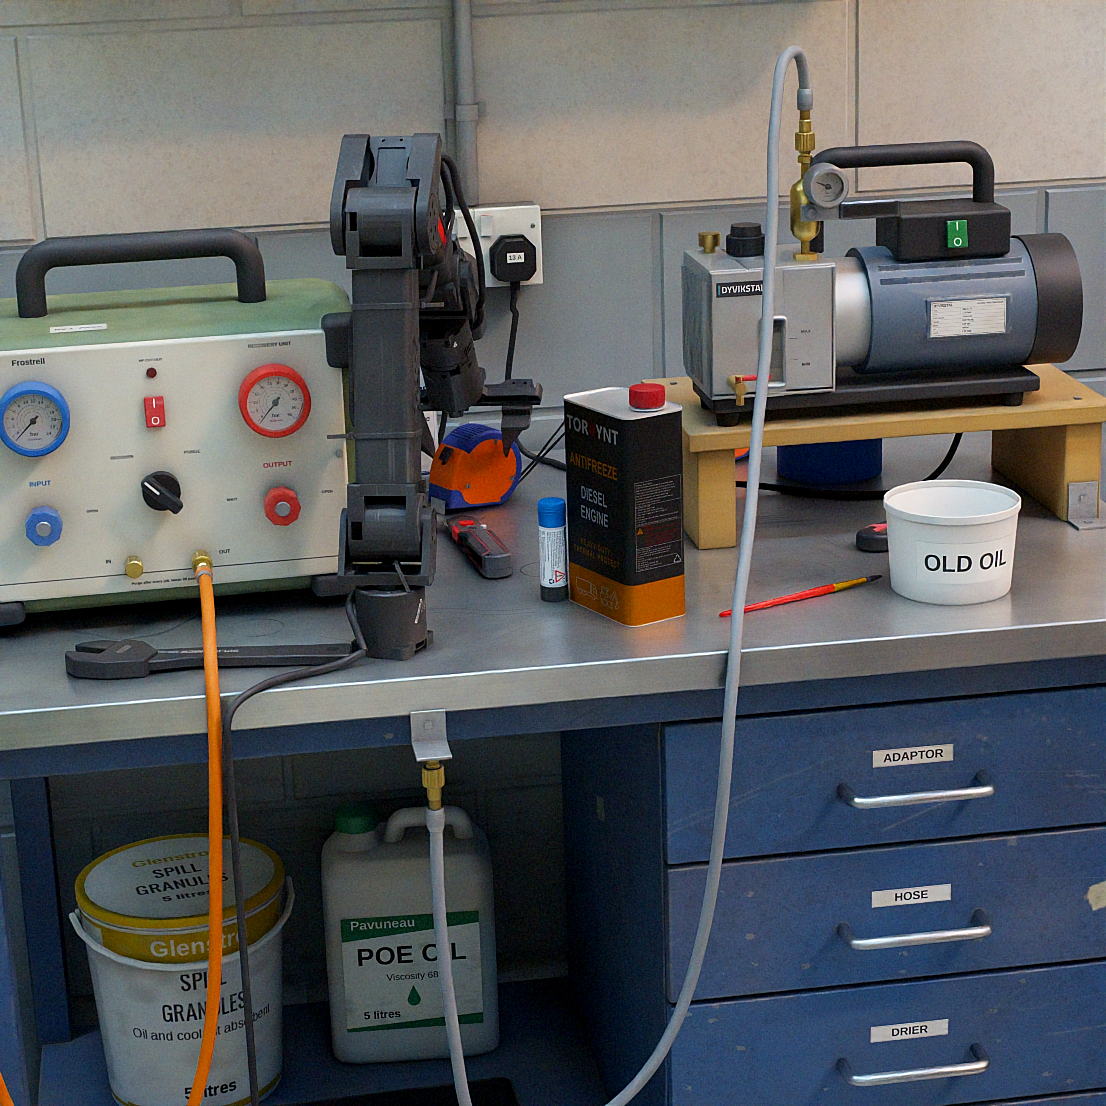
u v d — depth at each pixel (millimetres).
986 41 2712
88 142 2589
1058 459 2424
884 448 2715
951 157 2358
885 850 2215
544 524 2214
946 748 2193
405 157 2120
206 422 2161
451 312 2354
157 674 2082
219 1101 2615
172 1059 2586
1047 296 2346
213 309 2220
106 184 2605
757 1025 2245
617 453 2121
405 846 2694
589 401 2172
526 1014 2827
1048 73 2734
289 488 2193
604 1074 2647
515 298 2649
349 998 2695
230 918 2551
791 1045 2257
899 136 2728
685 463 2403
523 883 2921
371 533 2089
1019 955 2268
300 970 2907
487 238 2642
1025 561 2306
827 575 2284
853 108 2714
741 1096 2264
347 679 2055
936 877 2230
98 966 2591
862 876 2218
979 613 2166
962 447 2708
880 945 2194
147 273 2639
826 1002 2250
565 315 2726
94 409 2139
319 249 2661
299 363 2162
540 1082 2677
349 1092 2669
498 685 2069
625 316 2737
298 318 2176
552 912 2939
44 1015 2784
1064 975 2282
